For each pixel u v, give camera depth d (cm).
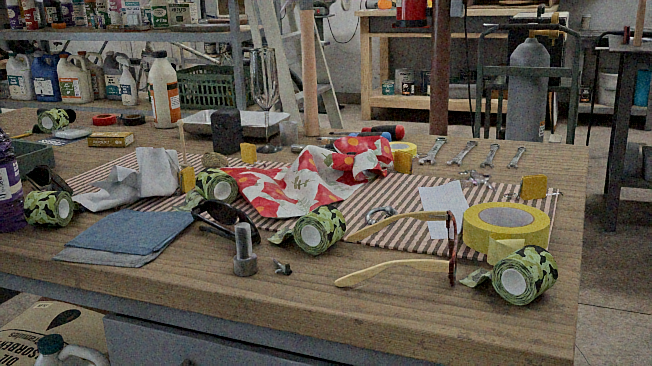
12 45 681.2
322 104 566.6
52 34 355.3
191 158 129.4
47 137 152.6
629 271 256.9
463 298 72.2
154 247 86.6
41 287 95.8
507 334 64.9
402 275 78.1
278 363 80.0
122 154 135.7
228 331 83.3
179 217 96.7
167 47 755.8
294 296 74.0
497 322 67.1
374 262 81.8
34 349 160.0
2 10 678.0
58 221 95.4
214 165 116.6
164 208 102.3
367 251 85.0
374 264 81.2
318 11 535.0
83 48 697.5
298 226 84.4
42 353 128.5
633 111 462.2
